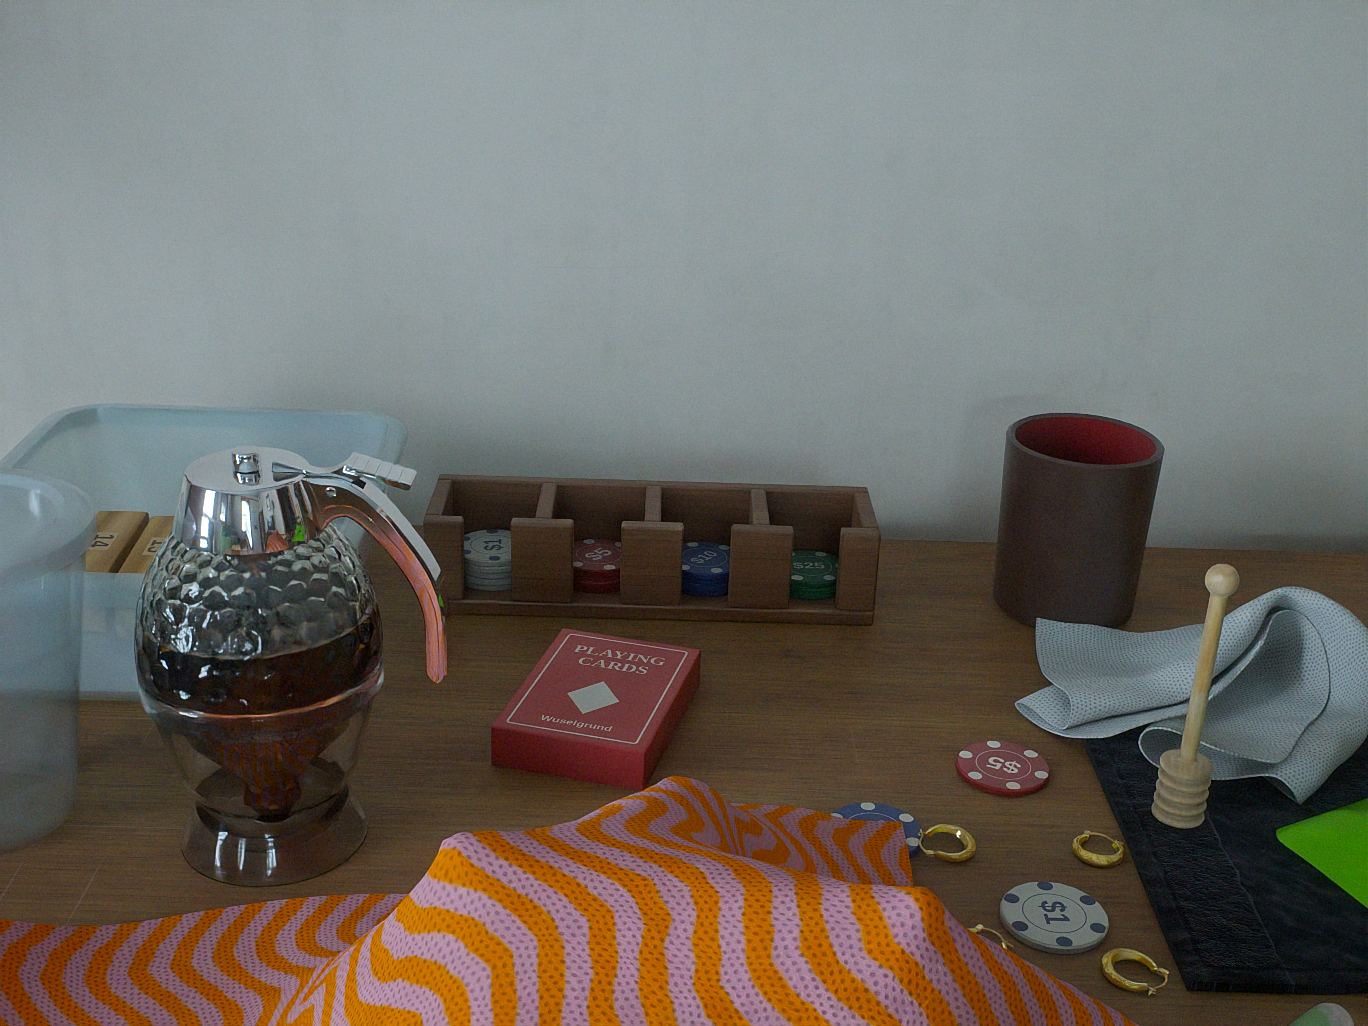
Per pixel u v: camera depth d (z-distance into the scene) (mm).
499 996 405
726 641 779
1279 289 888
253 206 865
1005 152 857
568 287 884
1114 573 786
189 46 832
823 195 865
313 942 558
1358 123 853
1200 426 919
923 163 859
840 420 916
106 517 804
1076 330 896
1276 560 890
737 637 784
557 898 421
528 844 435
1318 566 885
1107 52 837
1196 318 894
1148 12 829
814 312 891
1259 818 647
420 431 917
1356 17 831
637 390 908
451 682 733
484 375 904
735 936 413
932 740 702
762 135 853
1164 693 710
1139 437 808
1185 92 845
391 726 697
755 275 882
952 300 889
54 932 552
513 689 730
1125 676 733
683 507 830
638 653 725
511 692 727
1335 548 950
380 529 563
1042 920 584
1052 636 787
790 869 435
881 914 414
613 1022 400
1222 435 921
